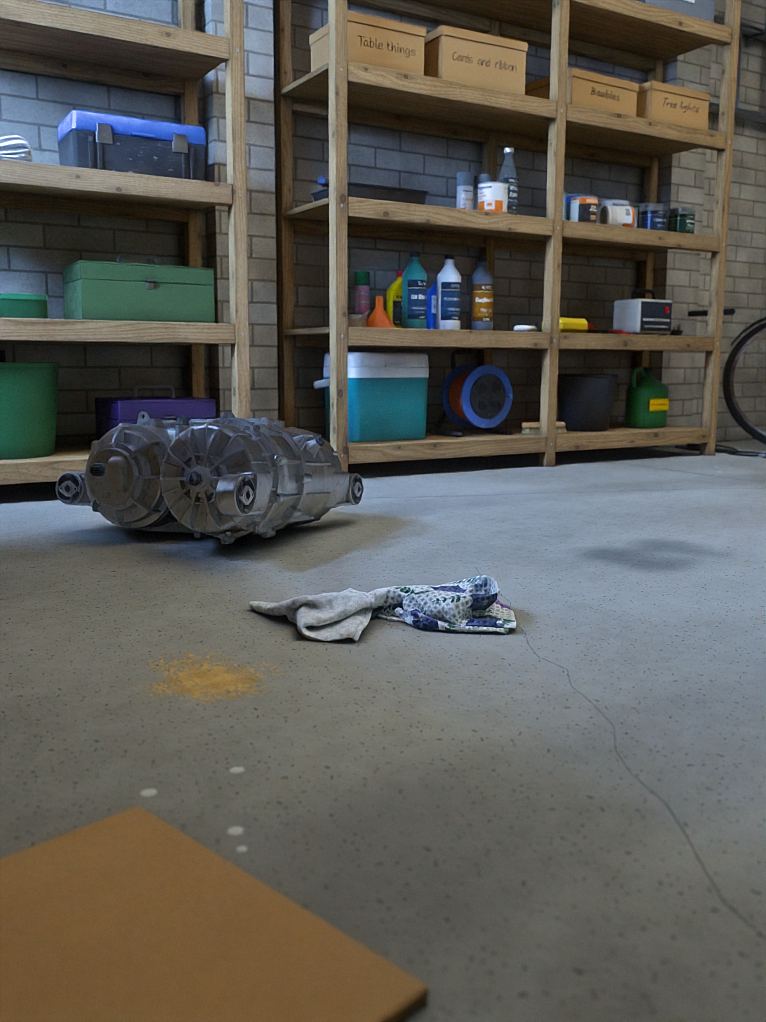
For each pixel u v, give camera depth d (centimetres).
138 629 138.0
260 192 319.2
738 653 128.1
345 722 103.0
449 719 104.0
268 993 57.1
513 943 64.0
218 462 180.7
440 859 74.8
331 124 292.3
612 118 348.0
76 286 270.1
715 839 78.1
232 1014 55.2
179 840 75.2
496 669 121.0
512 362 397.8
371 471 336.8
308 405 350.4
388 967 59.6
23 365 257.7
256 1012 55.4
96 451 201.1
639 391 395.8
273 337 328.7
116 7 296.7
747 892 70.3
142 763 92.2
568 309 410.0
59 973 58.8
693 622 143.3
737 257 461.9
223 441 183.1
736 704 109.0
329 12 288.2
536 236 374.7
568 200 377.8
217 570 177.0
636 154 410.0
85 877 69.7
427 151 362.5
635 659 125.3
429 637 134.8
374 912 67.5
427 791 86.6
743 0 440.6
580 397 374.0
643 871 73.2
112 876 69.9
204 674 118.4
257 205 319.3
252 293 322.5
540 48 383.8
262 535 200.0
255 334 325.1
